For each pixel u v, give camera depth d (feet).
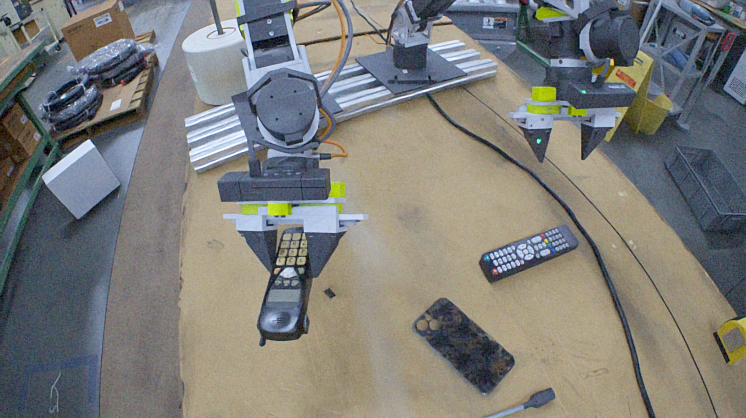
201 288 1.815
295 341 1.612
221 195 1.222
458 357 1.484
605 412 1.255
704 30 5.200
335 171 2.367
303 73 1.259
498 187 2.203
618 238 1.878
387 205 2.148
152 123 8.034
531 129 1.570
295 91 1.150
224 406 1.399
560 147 2.445
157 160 7.017
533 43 10.121
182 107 8.393
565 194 2.136
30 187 6.838
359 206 2.154
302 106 1.140
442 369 1.489
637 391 1.287
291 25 1.467
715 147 6.636
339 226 1.377
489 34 5.657
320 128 2.676
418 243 1.955
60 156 7.210
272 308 1.282
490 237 1.953
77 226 5.888
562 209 2.055
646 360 1.377
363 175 2.328
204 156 2.353
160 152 7.196
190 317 1.699
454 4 5.222
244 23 1.357
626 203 2.055
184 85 9.219
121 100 8.312
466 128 2.619
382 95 2.726
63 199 5.409
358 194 2.219
